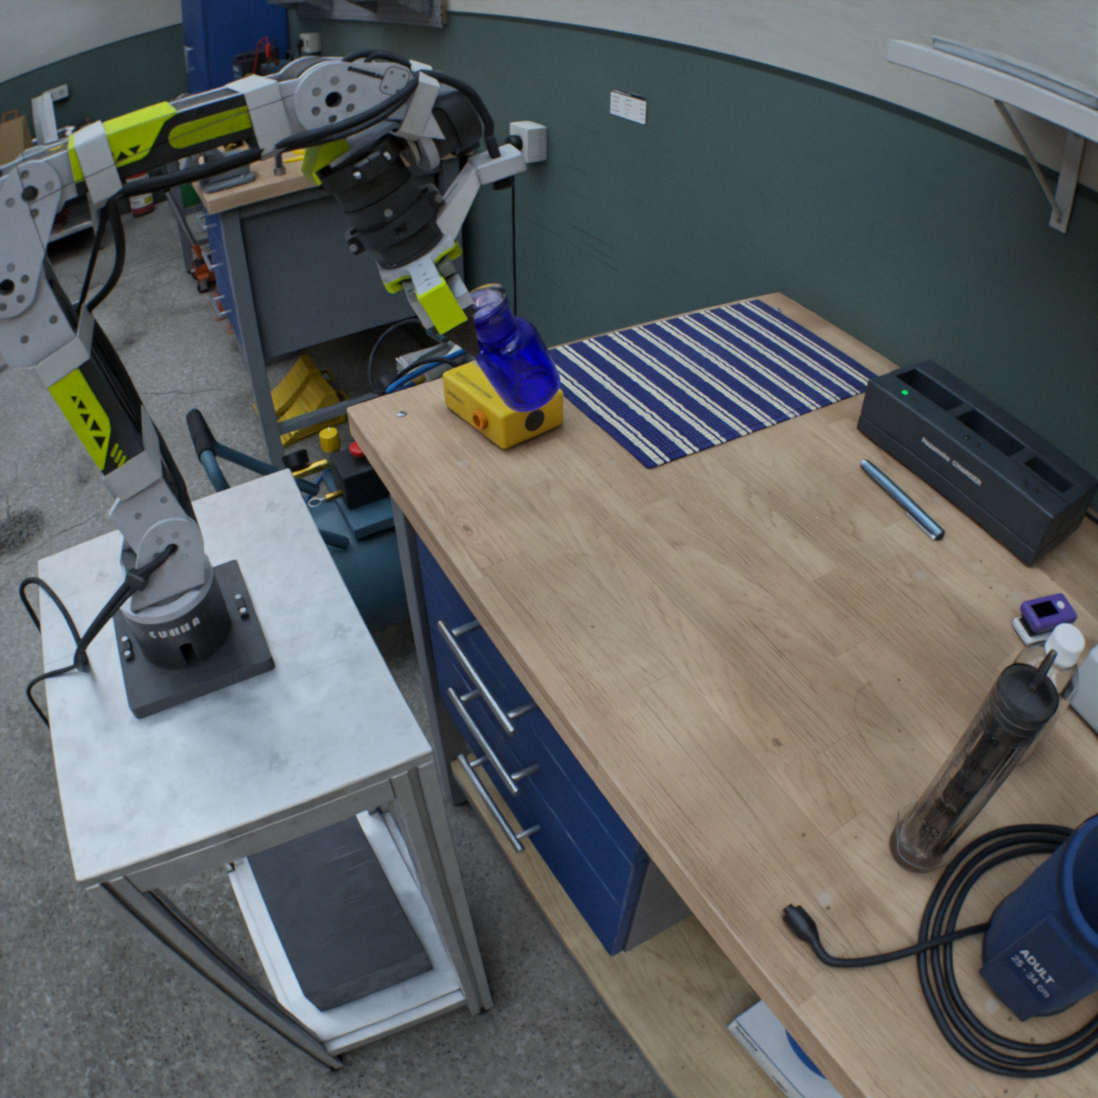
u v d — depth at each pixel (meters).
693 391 0.974
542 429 0.894
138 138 0.398
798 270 1.156
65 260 3.872
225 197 1.666
